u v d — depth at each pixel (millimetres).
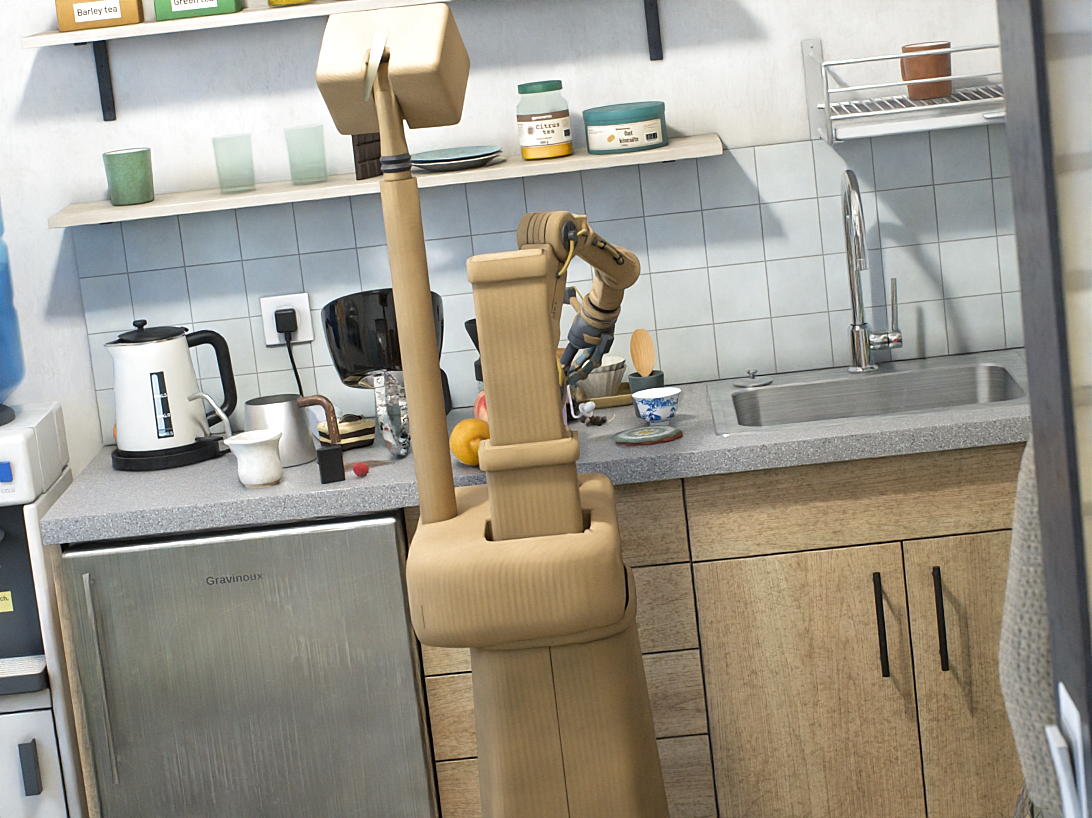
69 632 4574
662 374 4763
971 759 4588
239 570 4509
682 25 4936
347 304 4631
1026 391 4628
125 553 4507
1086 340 1642
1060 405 1645
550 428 3924
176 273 5020
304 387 5054
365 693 4543
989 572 4531
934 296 5006
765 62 4946
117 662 4540
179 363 4816
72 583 4517
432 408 4024
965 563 4529
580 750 3956
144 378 4795
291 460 4696
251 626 4525
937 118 4714
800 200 4979
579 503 3941
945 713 4575
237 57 4959
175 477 4722
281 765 4567
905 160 4963
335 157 4988
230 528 4563
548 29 4941
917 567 4532
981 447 4494
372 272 5014
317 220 4999
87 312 5035
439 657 4571
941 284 5002
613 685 3939
